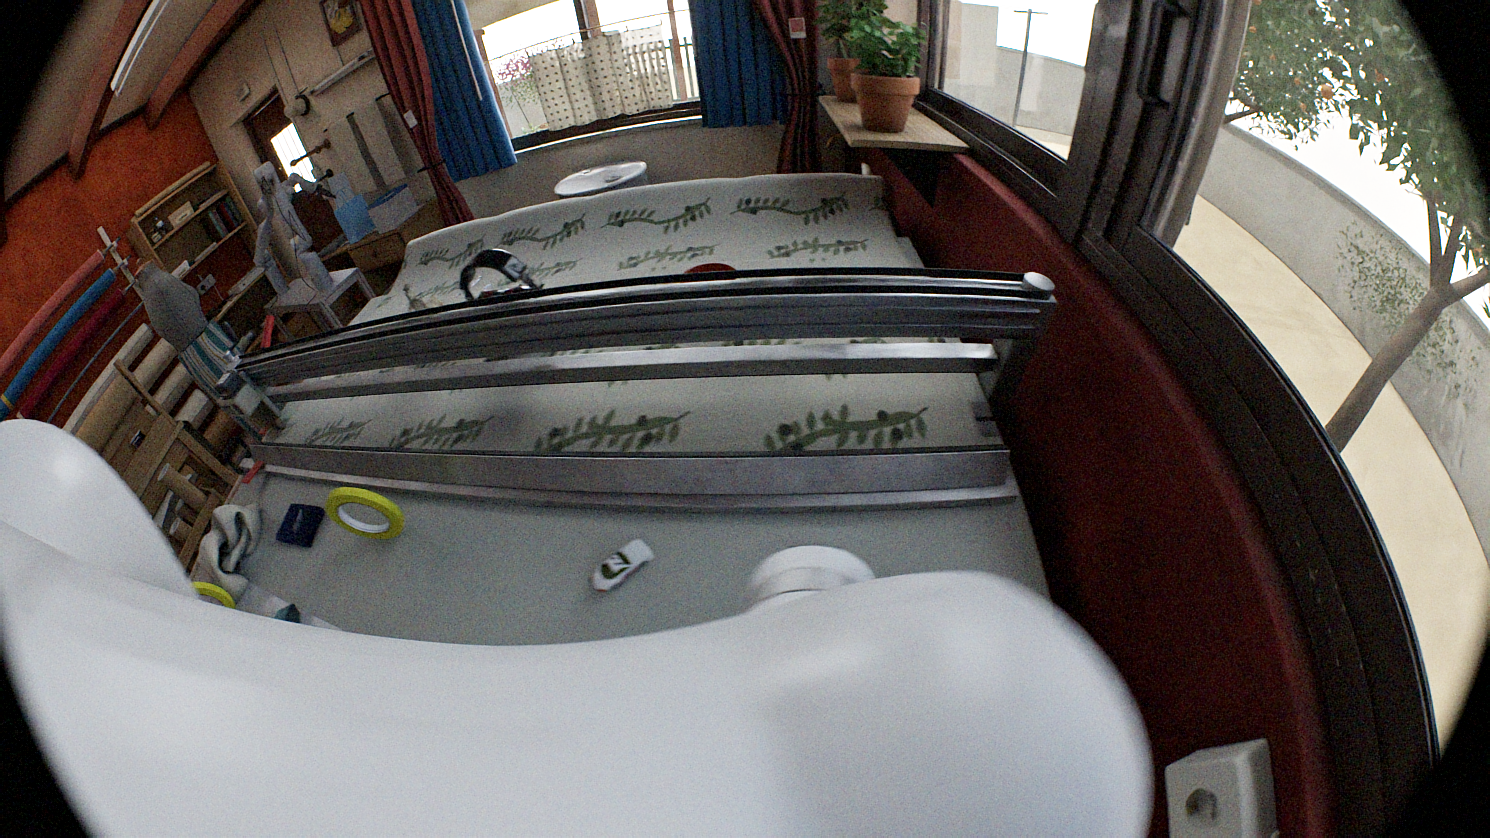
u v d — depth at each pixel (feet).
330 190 6.387
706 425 1.842
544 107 5.752
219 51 2.926
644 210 3.159
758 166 6.730
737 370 1.790
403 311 2.950
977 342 2.384
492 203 7.187
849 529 1.473
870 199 2.979
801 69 4.914
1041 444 1.703
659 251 2.939
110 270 2.469
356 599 1.354
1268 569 0.519
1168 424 0.893
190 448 2.963
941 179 2.637
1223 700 0.530
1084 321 1.341
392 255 6.361
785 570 0.669
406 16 3.557
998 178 1.998
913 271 1.479
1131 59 0.820
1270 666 0.409
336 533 1.581
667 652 0.181
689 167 6.784
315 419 2.192
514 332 1.607
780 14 4.204
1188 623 0.742
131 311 3.345
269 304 5.662
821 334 1.587
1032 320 1.442
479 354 1.733
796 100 5.158
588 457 1.574
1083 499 1.366
